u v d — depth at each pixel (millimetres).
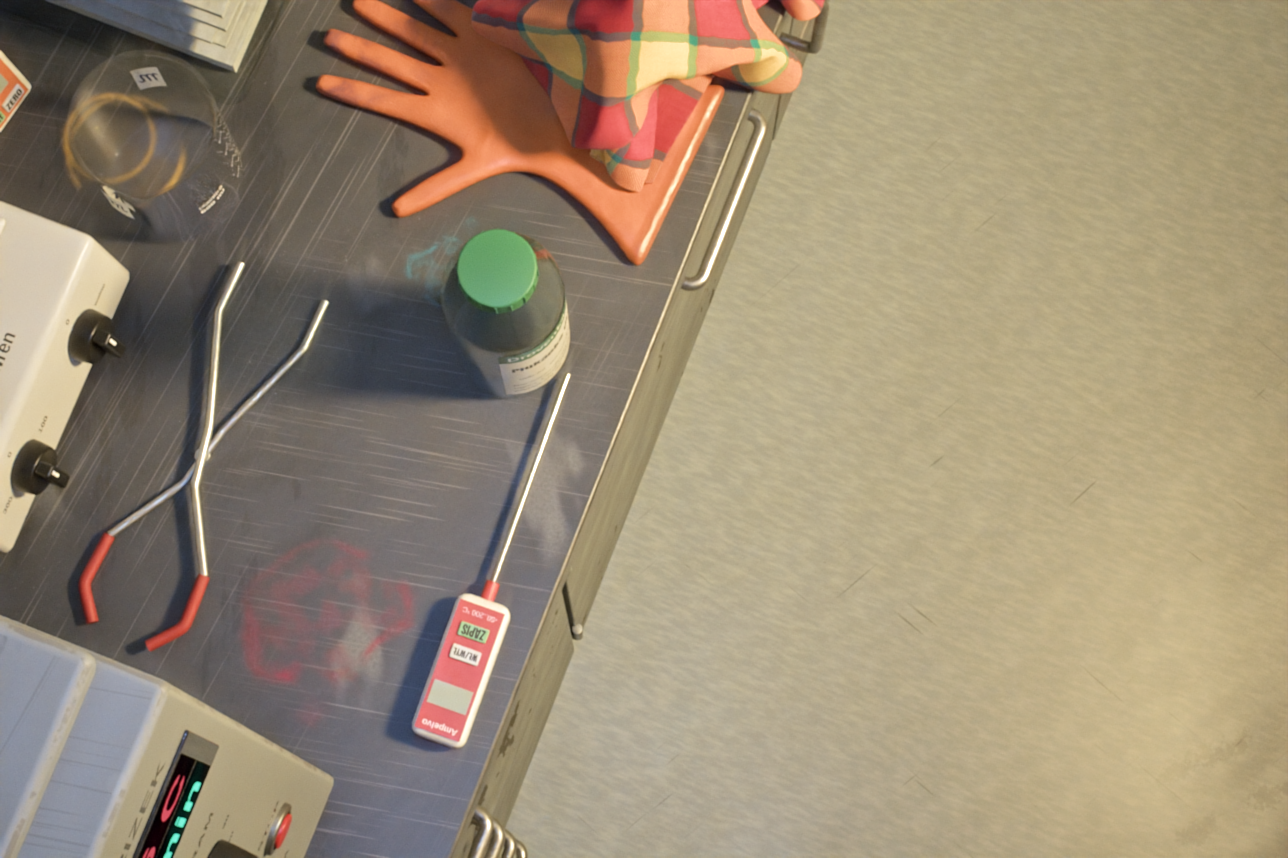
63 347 1705
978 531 2652
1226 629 2632
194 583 1731
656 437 2550
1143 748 2611
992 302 2697
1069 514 2655
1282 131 2729
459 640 1712
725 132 1796
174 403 1763
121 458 1756
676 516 2657
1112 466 2664
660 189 1777
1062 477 2662
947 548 2649
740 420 2675
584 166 1779
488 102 1788
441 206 1787
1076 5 2756
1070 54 2746
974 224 2712
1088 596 2639
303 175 1792
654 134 1770
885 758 2610
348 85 1791
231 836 1352
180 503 1750
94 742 1073
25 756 1062
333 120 1799
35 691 1067
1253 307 2694
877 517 2656
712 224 2240
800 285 2701
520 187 1789
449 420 1759
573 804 2604
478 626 1714
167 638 1721
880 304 2697
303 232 1784
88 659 1071
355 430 1758
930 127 2732
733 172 2254
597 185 1777
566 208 1786
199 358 1768
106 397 1764
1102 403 2676
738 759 2611
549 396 1762
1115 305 2695
